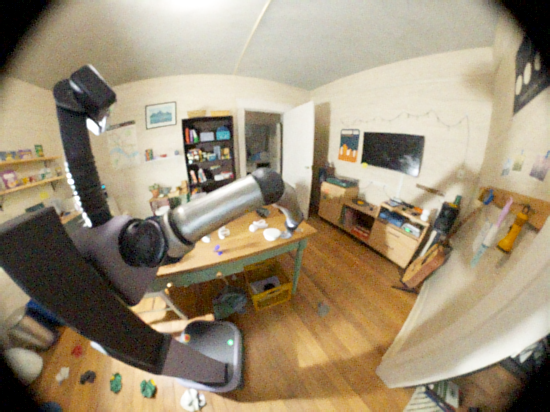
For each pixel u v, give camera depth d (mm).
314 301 1060
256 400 368
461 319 170
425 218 902
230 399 357
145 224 200
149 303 852
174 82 1317
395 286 1035
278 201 328
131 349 103
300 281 1285
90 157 123
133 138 1367
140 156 1541
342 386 402
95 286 90
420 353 246
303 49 1050
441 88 550
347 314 894
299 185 2511
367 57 935
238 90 1840
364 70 1227
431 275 900
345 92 1694
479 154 453
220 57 1135
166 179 1910
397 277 1132
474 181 555
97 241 126
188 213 225
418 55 541
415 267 891
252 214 1050
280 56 1228
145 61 733
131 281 185
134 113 1216
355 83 1466
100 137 1032
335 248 1735
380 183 1659
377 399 265
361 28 540
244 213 281
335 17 498
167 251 204
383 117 1335
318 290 1167
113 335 86
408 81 818
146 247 187
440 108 660
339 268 1404
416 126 990
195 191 1992
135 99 1126
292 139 2393
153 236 194
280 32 781
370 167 1778
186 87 1449
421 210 1101
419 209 1129
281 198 325
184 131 1660
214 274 607
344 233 2053
